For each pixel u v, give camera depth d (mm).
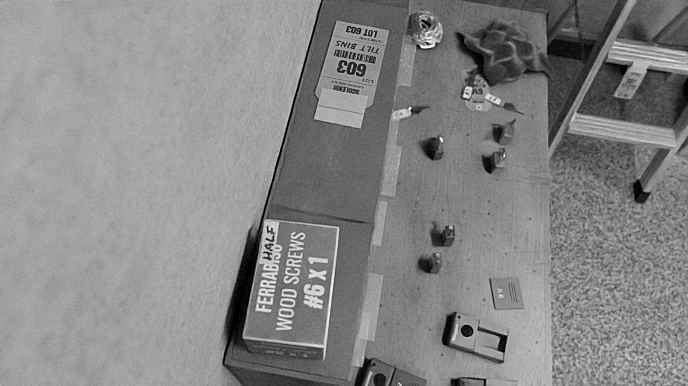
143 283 228
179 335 292
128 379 230
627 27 2242
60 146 150
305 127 517
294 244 405
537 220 1049
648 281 1941
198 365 343
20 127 132
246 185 391
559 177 2136
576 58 2436
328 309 383
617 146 2221
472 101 1181
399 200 1055
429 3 1323
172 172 239
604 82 2385
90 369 193
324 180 490
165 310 262
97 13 157
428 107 1166
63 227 159
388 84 547
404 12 598
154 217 228
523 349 928
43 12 133
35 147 139
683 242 2024
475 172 1095
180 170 249
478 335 932
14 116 129
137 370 239
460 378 876
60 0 139
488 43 1219
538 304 967
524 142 1136
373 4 601
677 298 1916
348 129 518
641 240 2019
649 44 2195
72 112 153
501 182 1086
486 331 929
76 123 156
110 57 169
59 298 164
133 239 210
